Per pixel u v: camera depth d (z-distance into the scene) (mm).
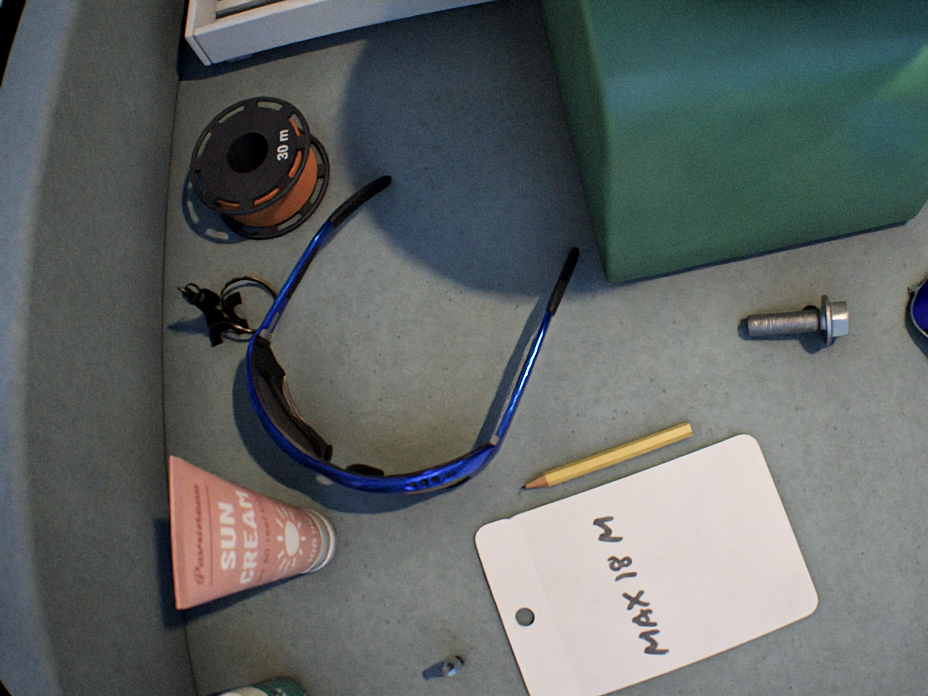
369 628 353
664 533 368
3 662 209
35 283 277
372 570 363
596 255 420
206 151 401
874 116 304
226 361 399
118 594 290
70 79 318
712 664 348
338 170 438
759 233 389
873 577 361
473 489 378
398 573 363
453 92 455
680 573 361
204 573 247
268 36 438
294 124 410
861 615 354
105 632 267
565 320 408
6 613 218
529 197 432
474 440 386
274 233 421
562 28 346
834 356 400
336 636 351
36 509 245
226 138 404
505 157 440
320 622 353
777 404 392
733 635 350
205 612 352
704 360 400
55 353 286
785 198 357
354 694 340
